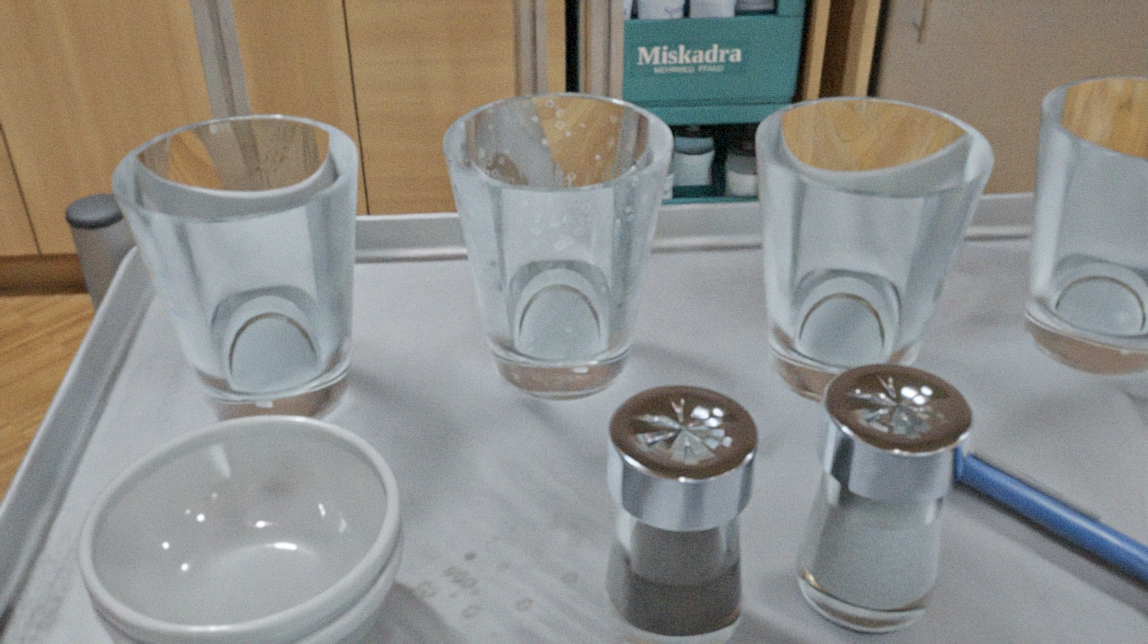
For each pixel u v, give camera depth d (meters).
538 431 0.415
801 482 0.392
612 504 0.382
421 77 1.870
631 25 1.866
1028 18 1.840
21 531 0.363
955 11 1.825
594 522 0.375
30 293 2.093
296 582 0.332
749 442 0.298
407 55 1.848
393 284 0.499
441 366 0.448
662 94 1.939
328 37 1.822
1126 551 0.350
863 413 0.308
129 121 1.879
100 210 0.482
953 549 0.365
